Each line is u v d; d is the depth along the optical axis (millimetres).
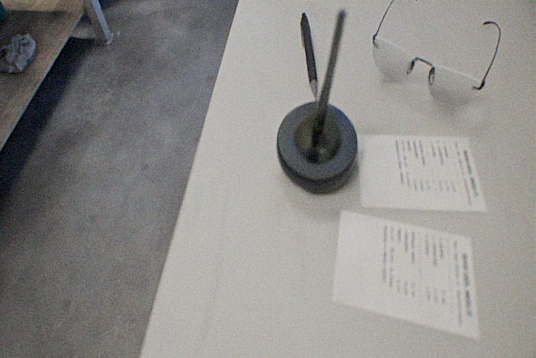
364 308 299
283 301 308
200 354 292
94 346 1062
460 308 294
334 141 364
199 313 308
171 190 1315
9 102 1362
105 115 1529
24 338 1088
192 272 327
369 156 374
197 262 331
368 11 494
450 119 392
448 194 346
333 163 340
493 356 275
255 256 330
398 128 391
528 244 316
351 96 418
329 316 299
